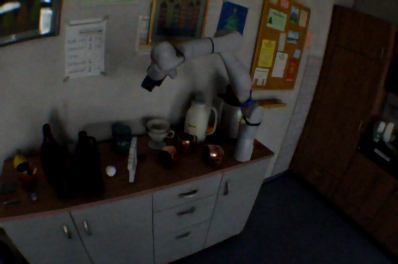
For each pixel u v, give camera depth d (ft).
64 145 3.617
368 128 6.283
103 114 3.824
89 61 3.209
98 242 3.166
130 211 3.228
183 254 4.823
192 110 4.233
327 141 7.216
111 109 3.871
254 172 4.583
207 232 4.852
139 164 3.648
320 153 7.530
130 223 3.356
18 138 2.959
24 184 2.505
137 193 3.102
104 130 3.983
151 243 3.933
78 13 2.680
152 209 3.481
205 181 3.838
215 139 4.754
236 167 4.091
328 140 7.175
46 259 2.668
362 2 6.036
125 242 3.522
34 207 2.310
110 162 3.547
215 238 5.223
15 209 2.133
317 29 5.879
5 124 2.686
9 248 2.904
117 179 3.235
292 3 4.804
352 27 5.453
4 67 2.283
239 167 4.144
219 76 4.846
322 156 7.469
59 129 3.427
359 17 5.103
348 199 6.624
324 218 6.902
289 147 8.127
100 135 3.981
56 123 3.344
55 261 2.803
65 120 3.429
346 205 6.698
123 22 3.196
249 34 4.688
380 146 5.453
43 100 3.014
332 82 6.656
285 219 6.780
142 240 3.742
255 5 4.352
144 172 3.497
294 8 4.918
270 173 8.315
